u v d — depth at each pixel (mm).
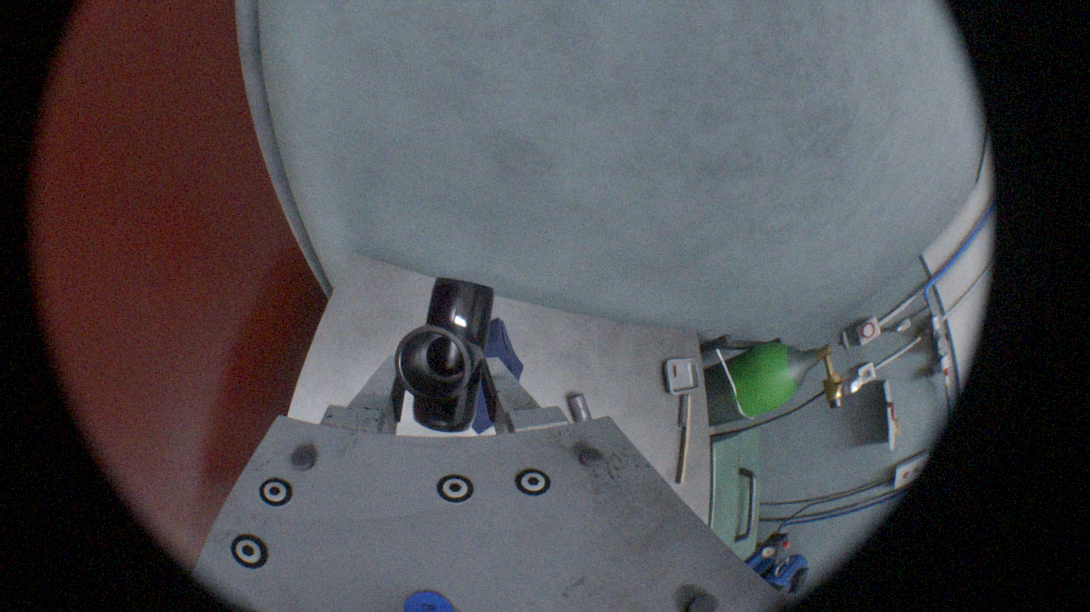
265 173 235
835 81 141
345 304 381
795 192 256
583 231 362
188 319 133
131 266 70
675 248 368
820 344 699
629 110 232
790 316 565
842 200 241
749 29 148
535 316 482
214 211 166
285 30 186
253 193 222
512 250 410
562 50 202
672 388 454
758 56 162
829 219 274
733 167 254
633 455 52
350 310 378
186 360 121
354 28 193
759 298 474
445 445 56
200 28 86
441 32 198
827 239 307
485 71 222
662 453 355
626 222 340
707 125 226
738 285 435
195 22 79
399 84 236
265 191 243
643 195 304
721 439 453
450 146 286
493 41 202
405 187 337
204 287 158
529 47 203
